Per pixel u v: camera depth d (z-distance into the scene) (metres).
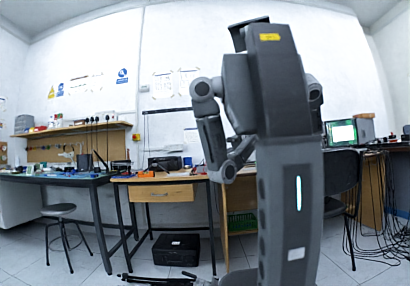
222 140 0.642
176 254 1.086
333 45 1.728
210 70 1.699
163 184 1.043
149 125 1.657
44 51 1.773
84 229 1.553
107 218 1.578
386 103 2.014
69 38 1.777
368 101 1.662
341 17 1.774
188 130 1.648
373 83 1.684
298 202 0.362
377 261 0.659
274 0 1.784
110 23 1.778
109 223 1.573
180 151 1.633
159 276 0.956
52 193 1.600
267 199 0.376
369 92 1.673
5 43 1.338
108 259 0.932
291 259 0.349
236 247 1.313
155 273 0.987
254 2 1.781
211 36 1.736
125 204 1.591
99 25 1.780
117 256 1.163
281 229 0.360
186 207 1.587
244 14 1.763
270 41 0.415
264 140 0.381
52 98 1.702
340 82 1.683
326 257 0.912
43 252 0.972
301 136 0.376
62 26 1.804
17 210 1.111
